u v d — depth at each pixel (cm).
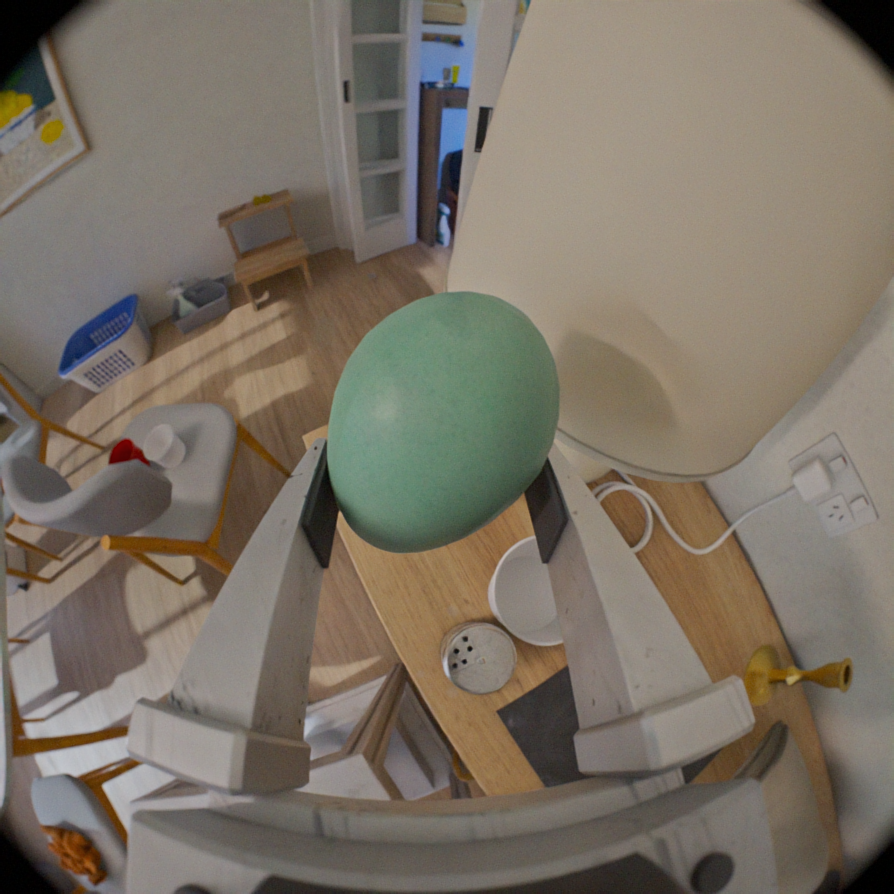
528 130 8.8
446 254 187.9
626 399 12.9
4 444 64.0
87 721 62.7
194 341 148.1
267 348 147.1
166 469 68.6
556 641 25.5
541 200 10.0
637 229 8.2
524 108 8.4
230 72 69.0
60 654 72.0
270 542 6.9
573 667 7.0
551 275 11.5
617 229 8.7
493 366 6.5
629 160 6.9
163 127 73.1
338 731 65.8
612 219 8.6
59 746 26.7
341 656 95.5
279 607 5.9
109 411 126.2
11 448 63.6
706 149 5.2
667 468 15.1
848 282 5.4
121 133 61.4
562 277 11.2
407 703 78.8
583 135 7.3
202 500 67.0
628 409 13.2
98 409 126.1
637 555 36.2
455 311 6.9
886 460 16.2
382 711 43.9
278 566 6.4
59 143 41.3
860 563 20.2
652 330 10.3
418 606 32.6
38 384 116.7
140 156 77.1
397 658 96.9
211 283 145.5
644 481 40.5
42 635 72.4
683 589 34.5
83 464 112.1
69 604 83.3
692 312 9.0
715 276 7.7
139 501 44.2
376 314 159.9
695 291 8.4
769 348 8.5
